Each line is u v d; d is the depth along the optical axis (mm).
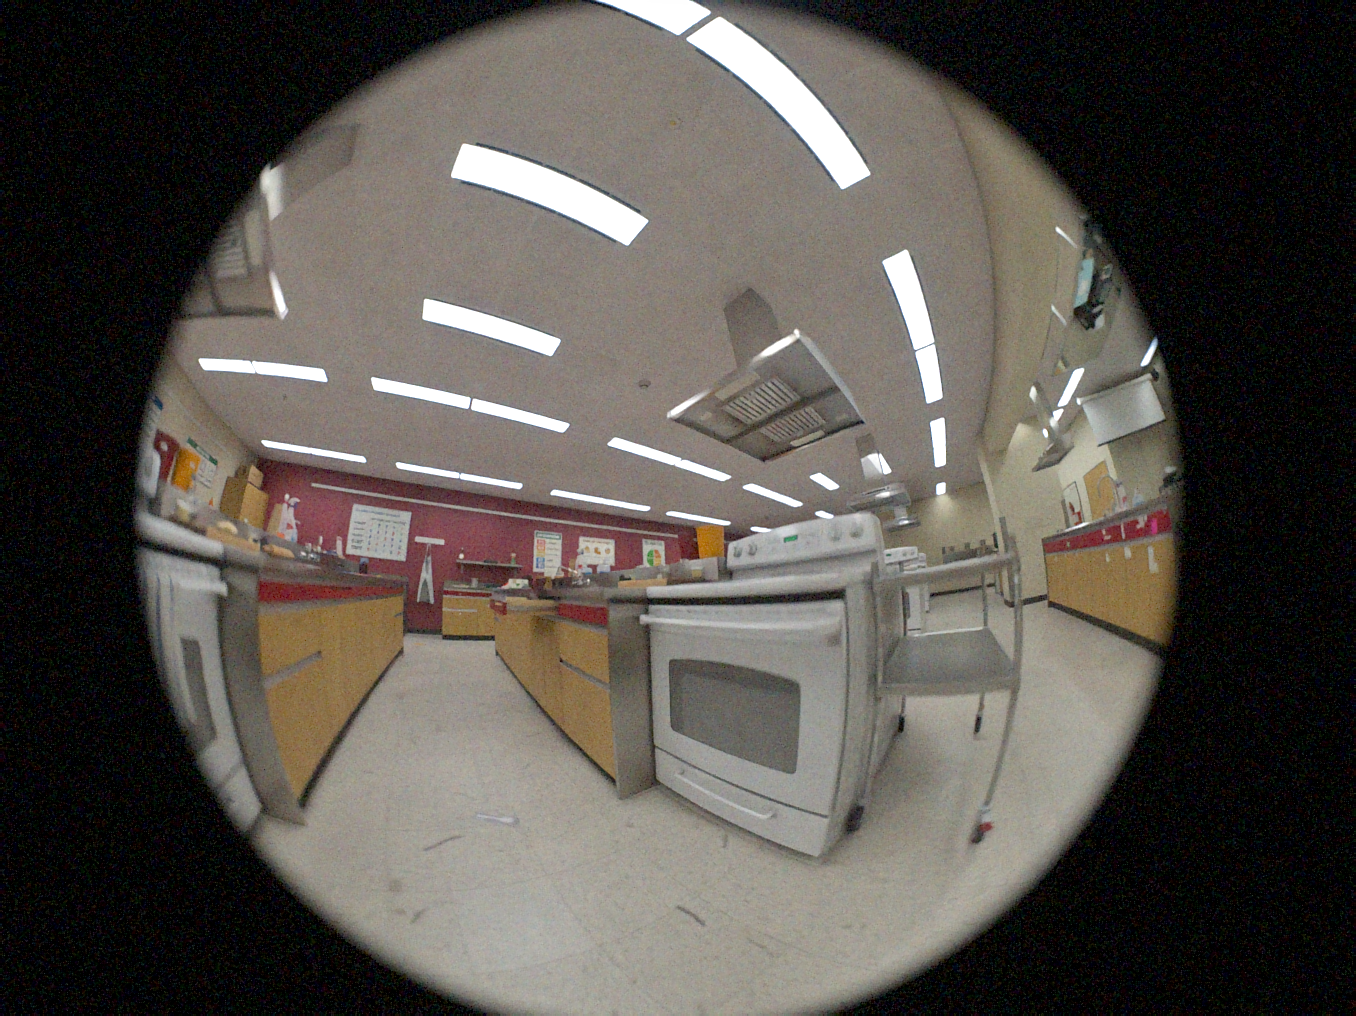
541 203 930
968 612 2973
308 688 497
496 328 1757
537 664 1741
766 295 1607
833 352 2064
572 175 822
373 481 3869
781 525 9027
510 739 1281
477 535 5049
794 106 367
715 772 755
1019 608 366
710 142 650
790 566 1264
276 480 2431
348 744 667
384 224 666
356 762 582
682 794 840
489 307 1551
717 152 702
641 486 5284
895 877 224
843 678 550
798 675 638
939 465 4191
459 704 1617
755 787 633
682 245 1280
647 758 984
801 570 1216
